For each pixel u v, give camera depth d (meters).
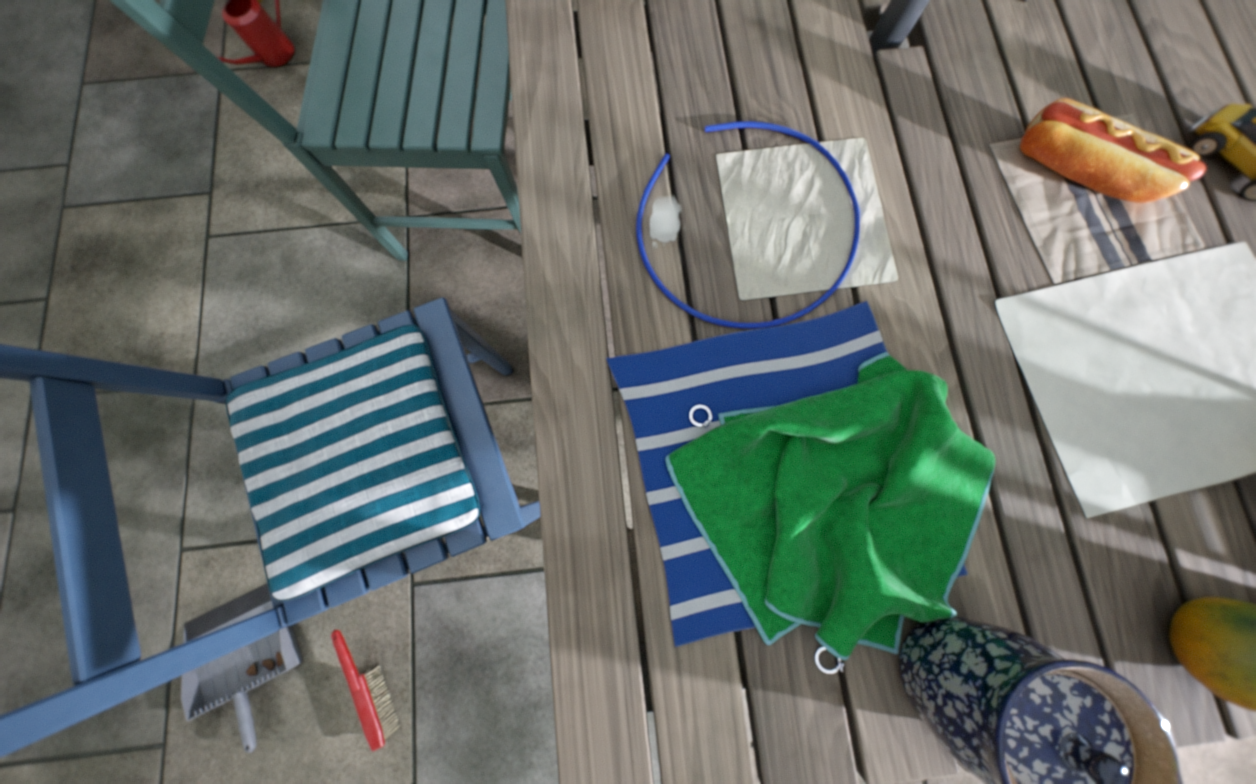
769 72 0.473
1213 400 0.400
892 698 0.355
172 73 1.361
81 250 1.244
